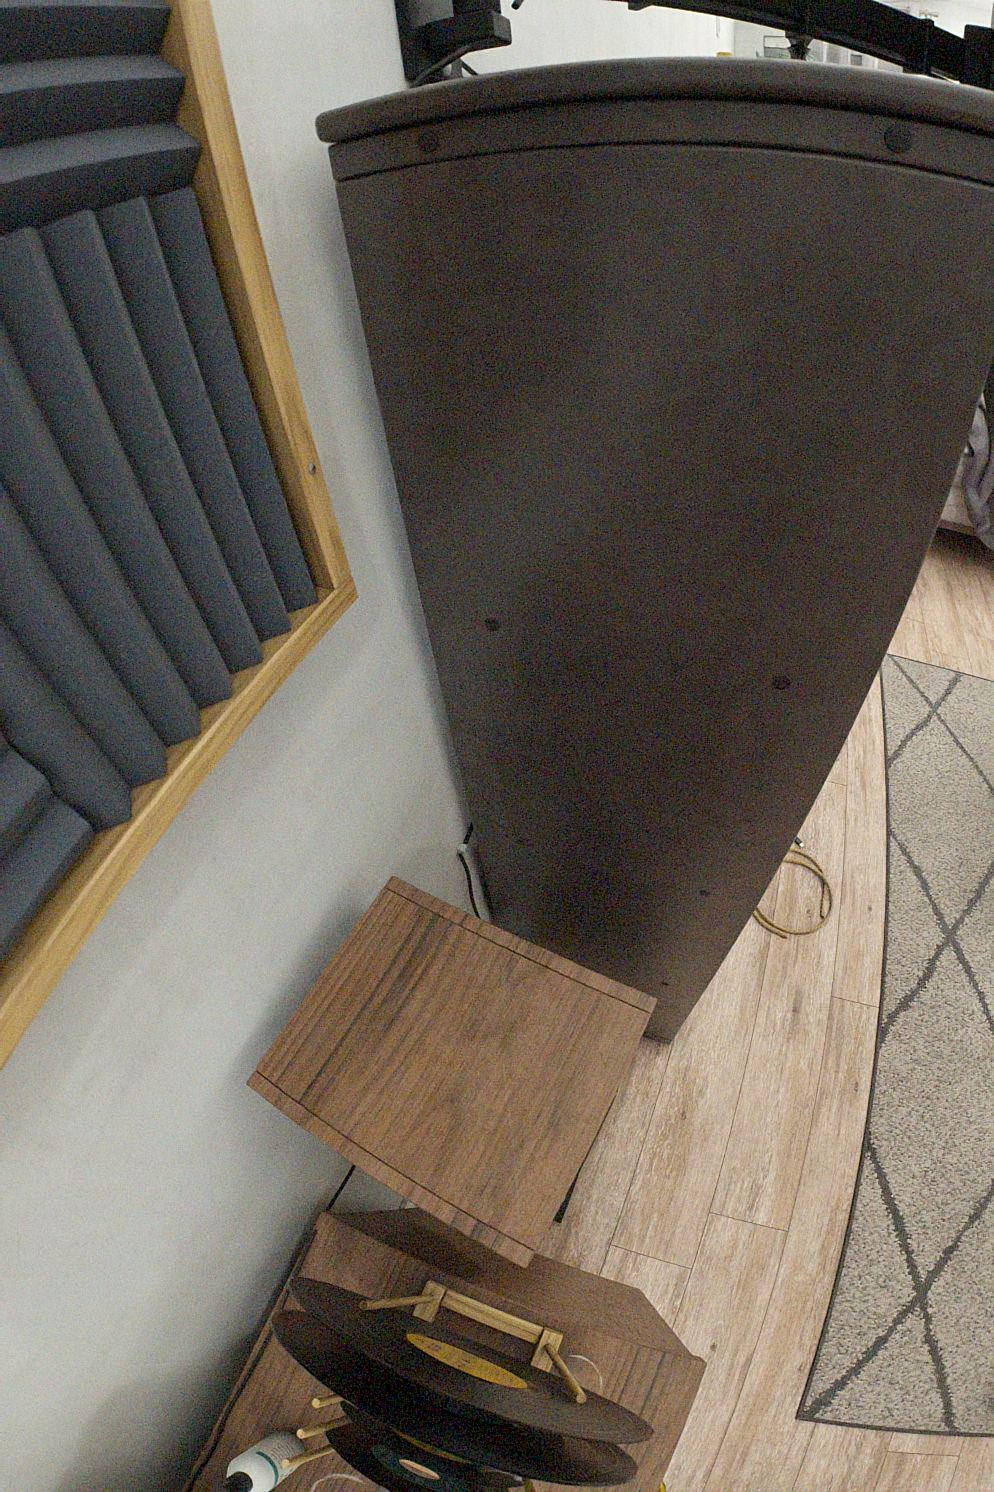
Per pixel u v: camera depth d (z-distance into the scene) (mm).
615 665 495
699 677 468
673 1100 1172
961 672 1905
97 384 196
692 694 484
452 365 348
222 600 291
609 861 735
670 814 616
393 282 315
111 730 246
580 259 272
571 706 553
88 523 210
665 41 853
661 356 299
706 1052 1232
